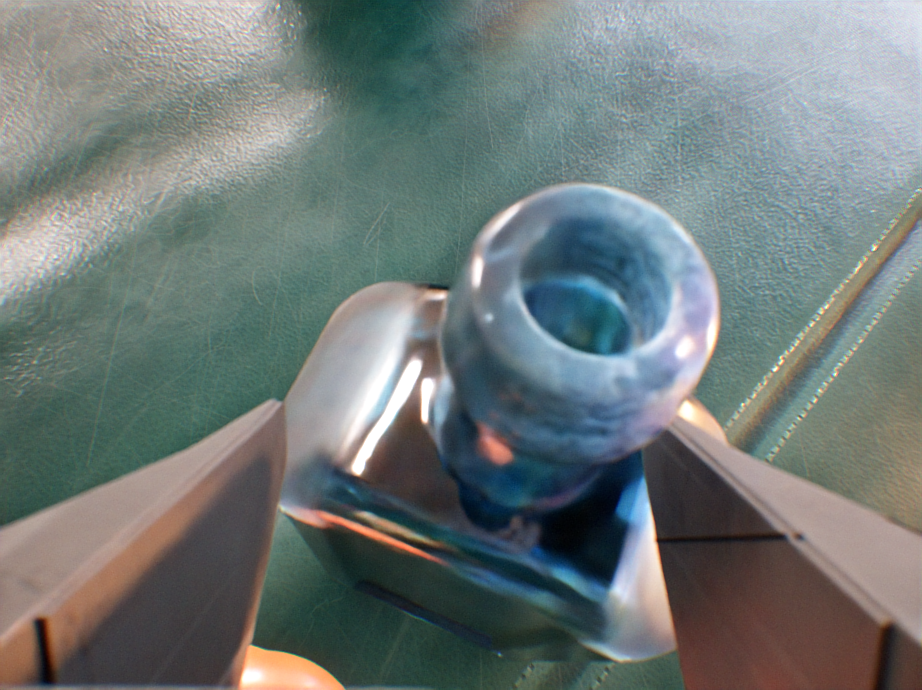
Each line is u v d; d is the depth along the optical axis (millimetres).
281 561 276
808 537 76
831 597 69
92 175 348
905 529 78
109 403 298
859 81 426
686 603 108
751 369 336
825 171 394
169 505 84
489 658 271
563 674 273
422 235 349
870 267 370
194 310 320
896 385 341
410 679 265
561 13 424
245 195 348
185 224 337
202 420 299
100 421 294
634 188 379
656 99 408
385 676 264
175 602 86
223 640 101
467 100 389
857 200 386
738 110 408
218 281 327
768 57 427
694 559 104
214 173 352
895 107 419
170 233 335
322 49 395
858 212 383
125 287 321
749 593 87
